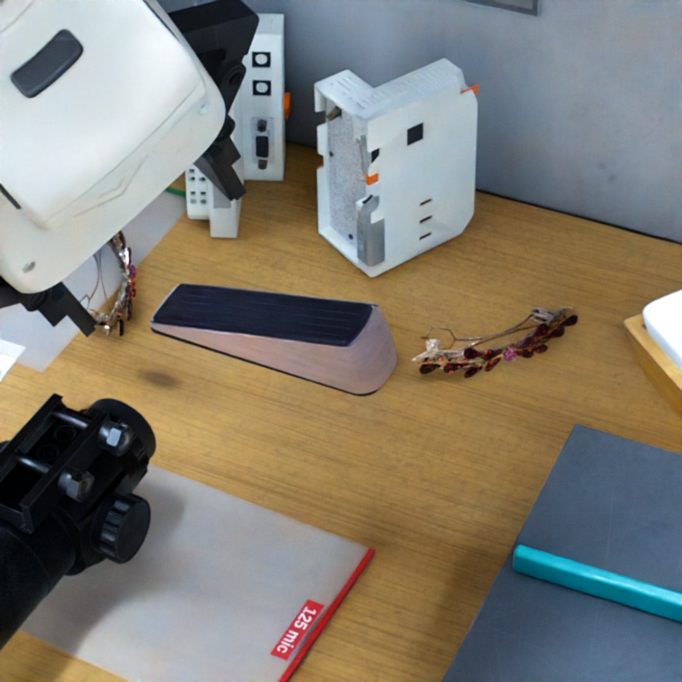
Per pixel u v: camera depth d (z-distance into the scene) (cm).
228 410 86.7
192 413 86.6
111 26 50.6
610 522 74.7
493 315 91.8
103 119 50.0
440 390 87.6
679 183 93.8
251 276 94.5
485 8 92.7
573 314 91.7
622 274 94.1
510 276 94.1
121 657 75.0
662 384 84.9
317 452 84.5
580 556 73.2
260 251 96.0
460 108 91.4
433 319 91.6
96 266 95.3
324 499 82.1
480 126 97.3
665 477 76.6
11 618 71.7
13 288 66.2
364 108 89.5
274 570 78.8
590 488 76.2
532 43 92.7
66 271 64.1
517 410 86.4
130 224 98.0
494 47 93.9
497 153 97.9
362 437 85.2
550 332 89.2
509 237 96.6
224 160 69.1
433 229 94.9
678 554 73.1
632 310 91.9
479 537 80.1
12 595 71.8
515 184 98.6
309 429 85.7
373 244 92.6
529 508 81.5
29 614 73.2
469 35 94.1
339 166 93.7
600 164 95.3
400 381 88.1
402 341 90.4
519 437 85.0
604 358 89.1
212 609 77.1
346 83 91.1
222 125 65.2
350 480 83.0
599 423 85.6
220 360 89.5
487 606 71.3
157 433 85.6
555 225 97.4
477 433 85.3
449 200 94.5
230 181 70.4
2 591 71.5
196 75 50.8
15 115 50.0
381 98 90.0
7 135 49.9
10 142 49.9
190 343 90.3
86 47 50.4
